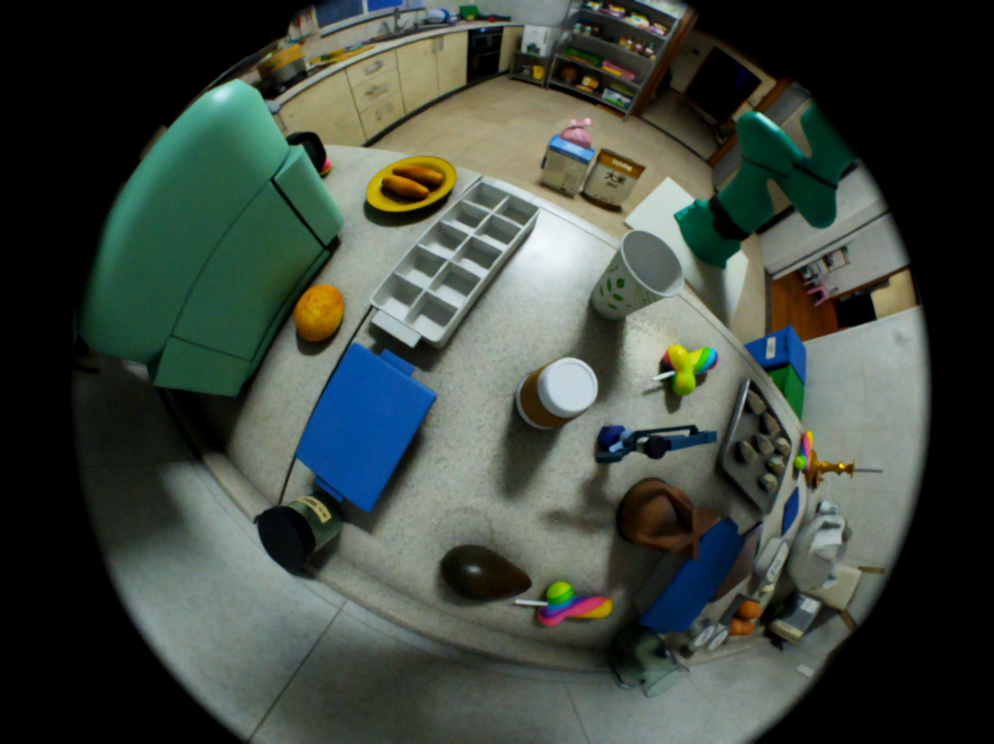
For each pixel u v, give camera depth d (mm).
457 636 230
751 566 298
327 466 225
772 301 1411
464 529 283
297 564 173
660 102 1739
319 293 260
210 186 75
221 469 225
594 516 297
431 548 278
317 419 228
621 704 154
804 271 1468
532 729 112
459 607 271
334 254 300
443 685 155
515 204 311
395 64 655
